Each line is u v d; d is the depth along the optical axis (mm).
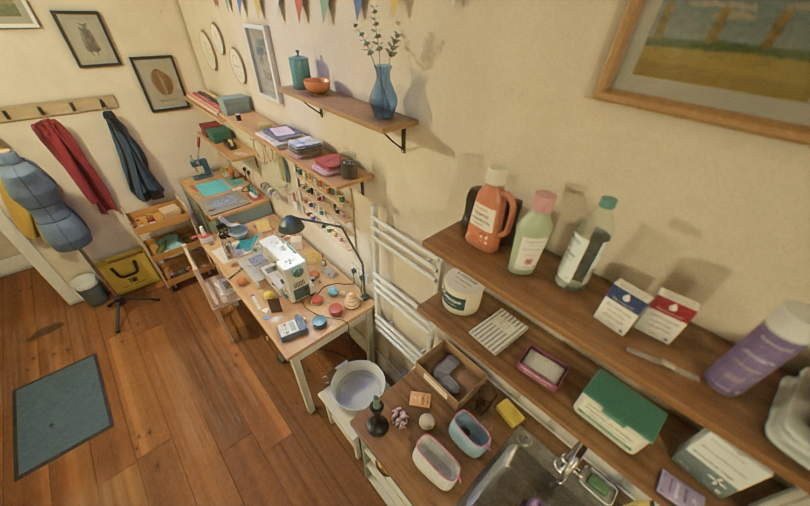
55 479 1984
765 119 592
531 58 851
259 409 2352
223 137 2819
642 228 829
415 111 1223
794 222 630
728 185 677
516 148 988
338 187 1487
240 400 2399
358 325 2656
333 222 2063
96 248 2978
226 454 2119
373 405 1278
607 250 917
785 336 565
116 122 2593
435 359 1671
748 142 630
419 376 1598
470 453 1294
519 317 1251
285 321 2015
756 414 649
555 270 975
